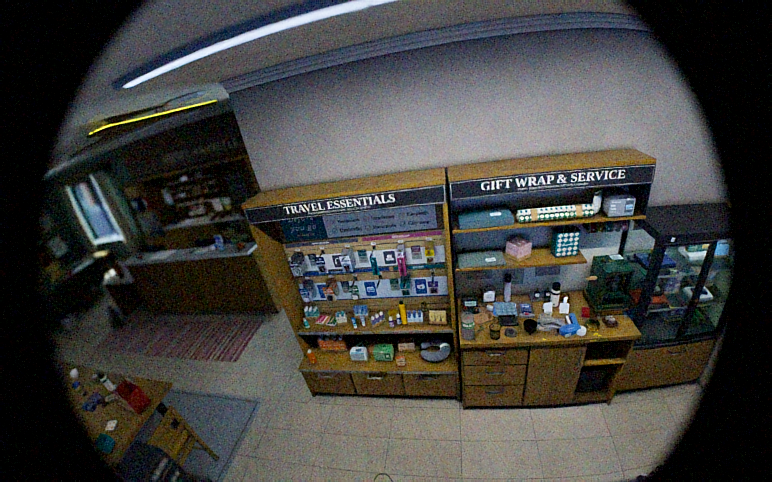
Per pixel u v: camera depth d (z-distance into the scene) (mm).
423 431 2584
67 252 7443
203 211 6424
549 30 1648
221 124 5488
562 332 2092
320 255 2601
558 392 2374
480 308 2517
